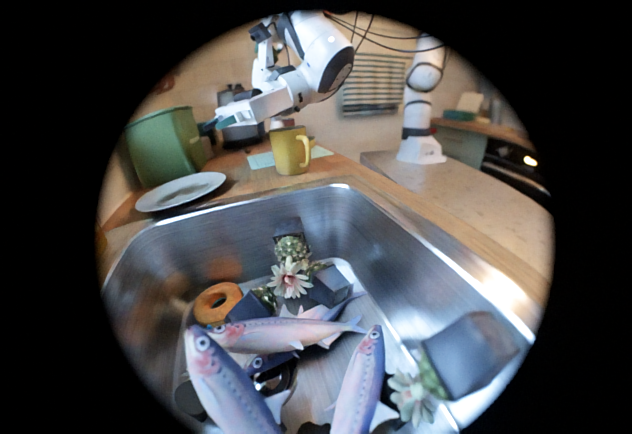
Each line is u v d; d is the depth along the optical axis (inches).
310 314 12.74
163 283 12.95
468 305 7.02
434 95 52.32
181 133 17.73
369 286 14.83
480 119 43.91
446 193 23.13
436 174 28.49
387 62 41.39
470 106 49.78
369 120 51.23
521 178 34.89
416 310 10.10
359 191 13.64
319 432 7.96
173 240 13.02
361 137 53.14
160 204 14.48
